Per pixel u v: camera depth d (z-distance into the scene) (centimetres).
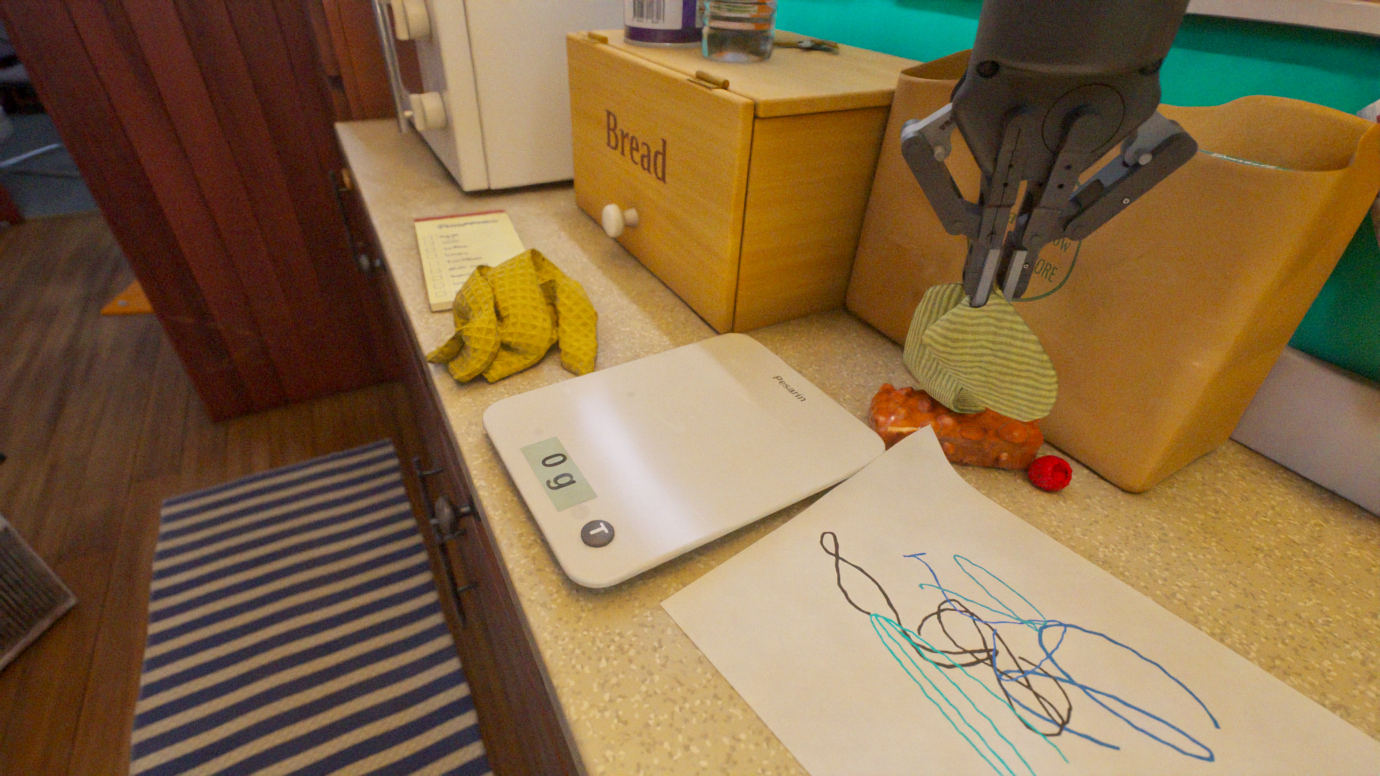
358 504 157.3
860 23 65.5
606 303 57.5
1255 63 39.4
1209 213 31.2
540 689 46.4
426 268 60.1
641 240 62.2
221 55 138.5
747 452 39.1
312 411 186.7
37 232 280.8
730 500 35.8
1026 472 41.0
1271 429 42.1
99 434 175.6
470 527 71.8
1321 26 35.5
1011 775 26.0
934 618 31.9
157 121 139.5
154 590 135.6
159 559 142.1
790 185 47.8
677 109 49.7
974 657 30.3
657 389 44.1
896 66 54.9
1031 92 28.0
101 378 196.3
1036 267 41.2
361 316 183.8
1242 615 32.7
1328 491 40.4
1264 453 42.8
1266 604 33.3
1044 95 27.9
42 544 145.1
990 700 28.6
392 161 88.8
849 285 56.3
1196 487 40.3
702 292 53.8
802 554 35.0
